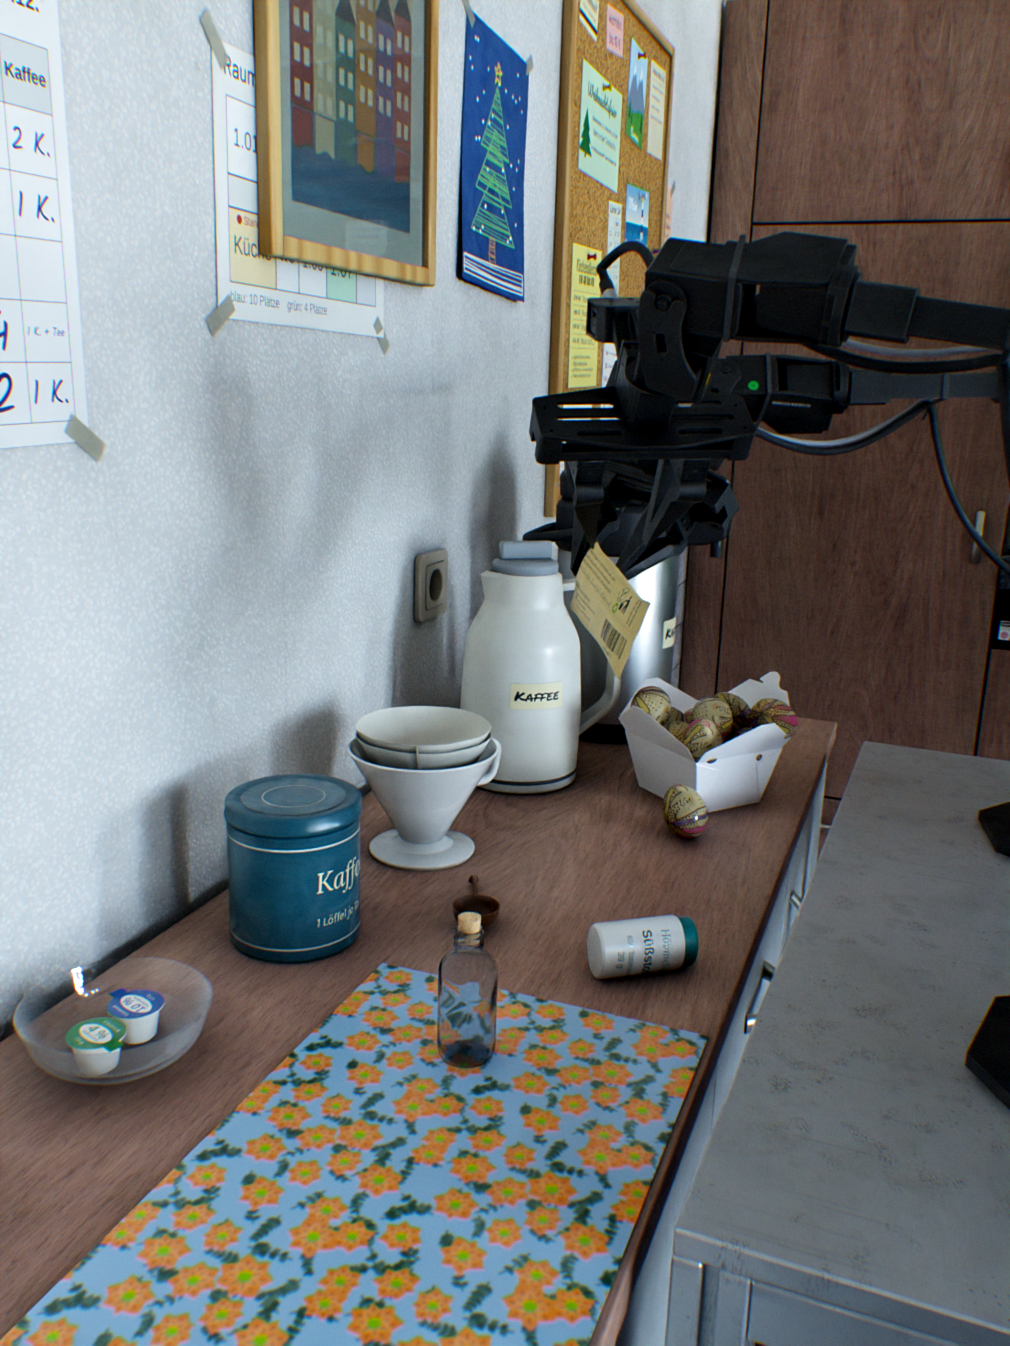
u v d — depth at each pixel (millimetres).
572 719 1278
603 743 1464
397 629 1335
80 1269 585
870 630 2656
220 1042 789
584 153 1718
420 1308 567
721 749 1192
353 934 926
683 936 887
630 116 1913
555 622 1251
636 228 2022
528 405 1655
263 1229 616
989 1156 643
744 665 2779
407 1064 768
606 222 1863
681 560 2714
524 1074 761
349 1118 710
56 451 796
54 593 810
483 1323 560
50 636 811
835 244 686
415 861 1078
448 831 1150
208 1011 827
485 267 1440
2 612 767
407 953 918
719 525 953
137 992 793
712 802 1235
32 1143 681
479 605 1566
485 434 1517
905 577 2603
